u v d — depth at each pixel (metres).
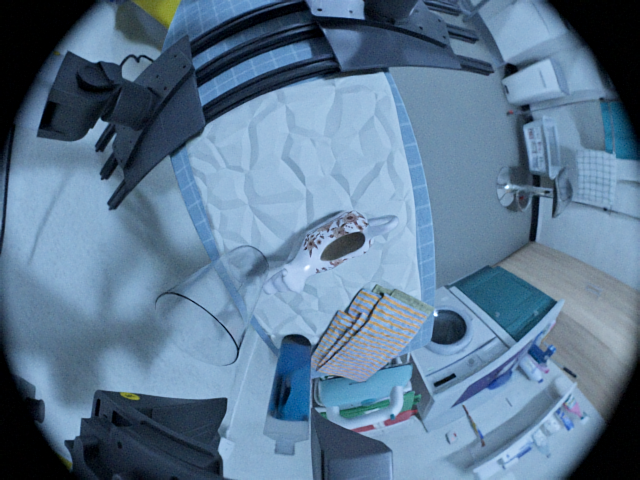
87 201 0.123
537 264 0.878
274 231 0.219
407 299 0.257
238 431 0.279
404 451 0.593
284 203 0.207
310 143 0.181
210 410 0.060
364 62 0.121
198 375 0.281
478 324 0.825
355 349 0.265
